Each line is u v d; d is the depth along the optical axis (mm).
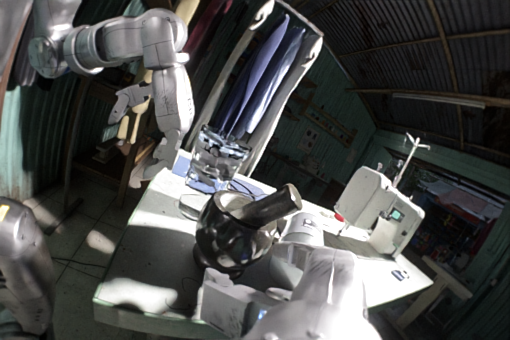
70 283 507
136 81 519
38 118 585
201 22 539
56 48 135
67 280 507
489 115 1176
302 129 3035
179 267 190
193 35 550
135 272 150
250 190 571
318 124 3026
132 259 161
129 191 1374
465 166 1729
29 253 139
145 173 237
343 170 3607
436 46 1238
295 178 3335
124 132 598
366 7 1531
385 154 3504
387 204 493
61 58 147
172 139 213
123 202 1149
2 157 412
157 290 147
